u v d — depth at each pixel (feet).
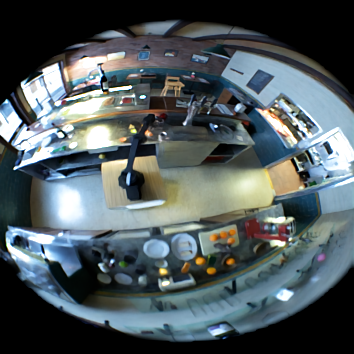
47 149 2.607
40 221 3.636
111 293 1.303
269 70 3.210
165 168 6.469
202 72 7.779
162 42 2.699
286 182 8.365
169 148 4.163
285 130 6.012
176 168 6.597
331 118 1.880
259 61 3.036
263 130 7.096
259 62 3.145
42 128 2.211
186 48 3.881
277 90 4.127
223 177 7.013
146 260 2.314
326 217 2.846
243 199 6.785
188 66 6.793
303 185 9.103
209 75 8.253
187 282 1.838
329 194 3.183
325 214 3.203
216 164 7.238
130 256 2.269
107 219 4.944
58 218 4.177
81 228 4.411
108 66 4.658
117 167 3.057
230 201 6.560
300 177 9.371
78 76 4.233
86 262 1.864
